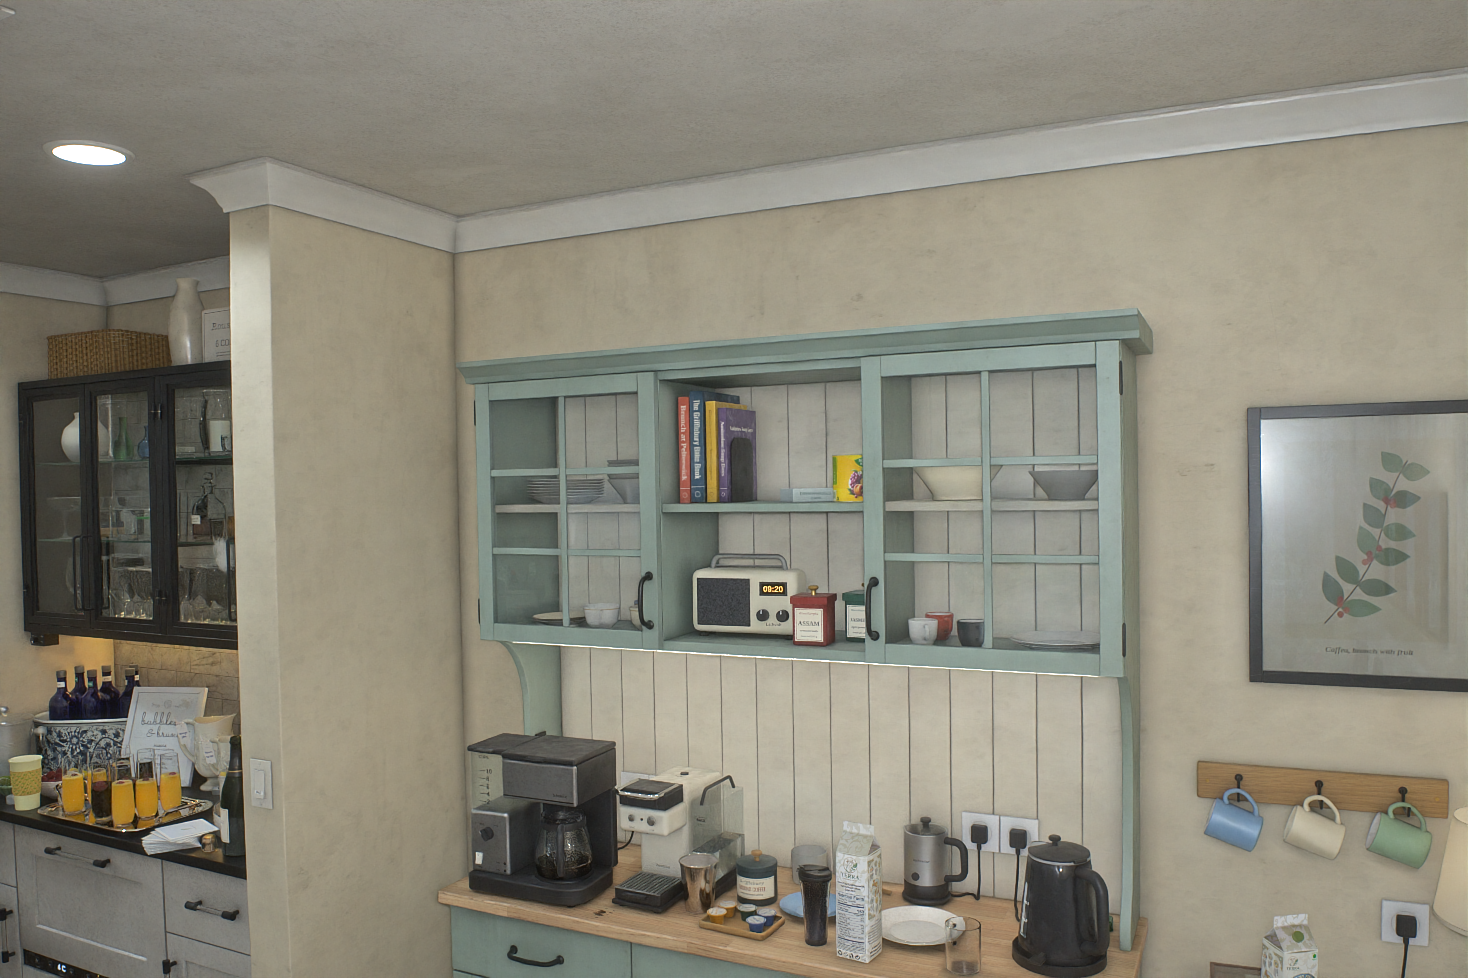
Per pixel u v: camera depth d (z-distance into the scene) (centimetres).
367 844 274.4
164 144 228.3
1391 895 208.2
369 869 274.8
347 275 270.7
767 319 265.3
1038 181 236.0
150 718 341.6
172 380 313.8
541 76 196.6
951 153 239.9
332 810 264.0
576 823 245.4
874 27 177.5
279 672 250.2
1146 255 226.5
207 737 326.8
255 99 203.6
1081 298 232.6
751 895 238.7
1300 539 213.6
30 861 305.0
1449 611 202.2
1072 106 217.0
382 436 281.5
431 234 296.1
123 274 363.0
